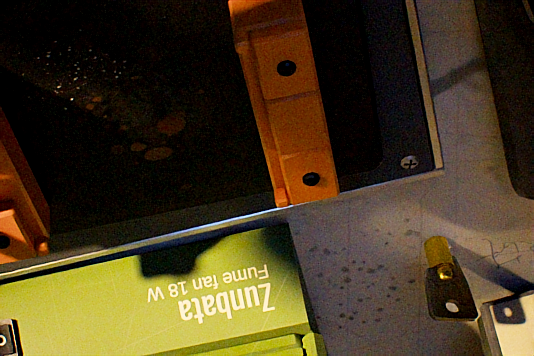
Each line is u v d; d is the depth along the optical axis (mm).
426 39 377
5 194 360
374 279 471
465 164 425
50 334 428
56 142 367
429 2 366
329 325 491
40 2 325
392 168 410
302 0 337
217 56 349
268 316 422
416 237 454
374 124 379
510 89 378
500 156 425
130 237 420
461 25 374
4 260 374
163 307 426
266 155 362
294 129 346
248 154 382
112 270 432
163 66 349
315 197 370
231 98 363
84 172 379
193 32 341
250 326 422
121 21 334
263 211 420
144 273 429
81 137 367
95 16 332
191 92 359
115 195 389
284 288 423
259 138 377
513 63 369
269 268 425
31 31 333
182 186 390
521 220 454
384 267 466
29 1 324
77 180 381
